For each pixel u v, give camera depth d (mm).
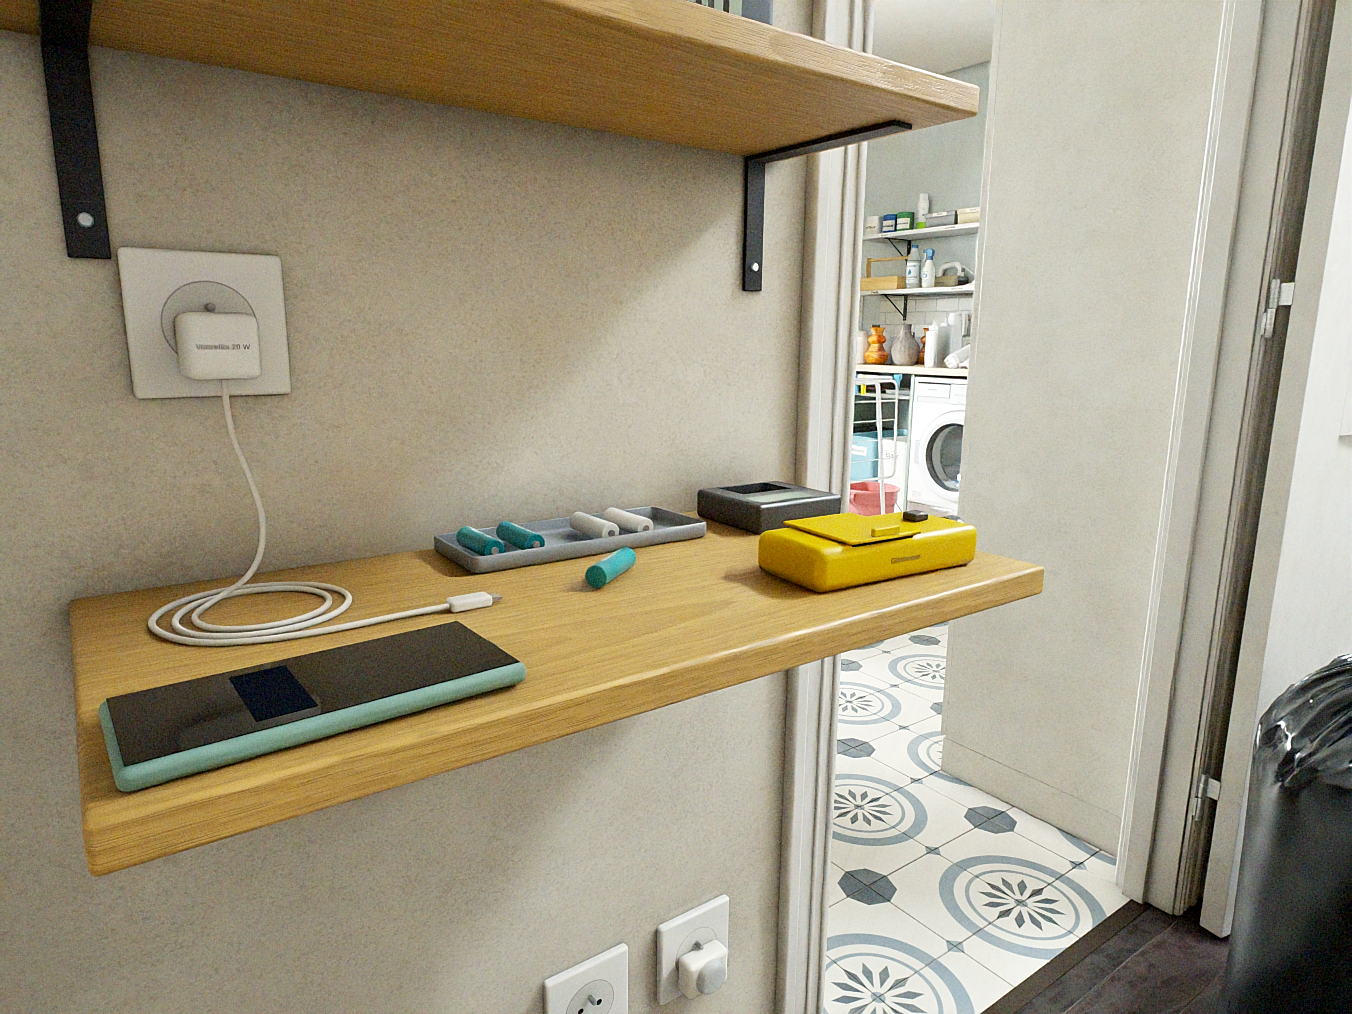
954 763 2050
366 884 620
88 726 328
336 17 406
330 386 549
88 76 448
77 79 446
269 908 581
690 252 696
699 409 728
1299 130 1312
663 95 533
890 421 5293
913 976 1414
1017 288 1784
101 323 472
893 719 2363
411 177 557
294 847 584
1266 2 1300
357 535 575
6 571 465
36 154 444
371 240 549
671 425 714
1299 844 1124
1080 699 1768
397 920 640
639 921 786
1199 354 1415
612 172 642
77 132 449
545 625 447
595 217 640
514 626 445
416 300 572
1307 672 1480
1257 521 1498
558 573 544
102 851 267
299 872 589
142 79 465
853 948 1477
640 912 784
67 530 479
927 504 4363
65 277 459
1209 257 1387
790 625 450
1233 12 1336
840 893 1623
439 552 585
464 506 617
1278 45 1293
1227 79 1340
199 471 513
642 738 751
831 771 897
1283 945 1142
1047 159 1701
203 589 504
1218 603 1452
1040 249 1733
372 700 329
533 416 637
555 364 641
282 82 504
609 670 388
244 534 533
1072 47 1637
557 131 611
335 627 432
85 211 457
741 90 520
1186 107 1488
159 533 506
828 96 532
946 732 2060
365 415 565
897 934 1513
